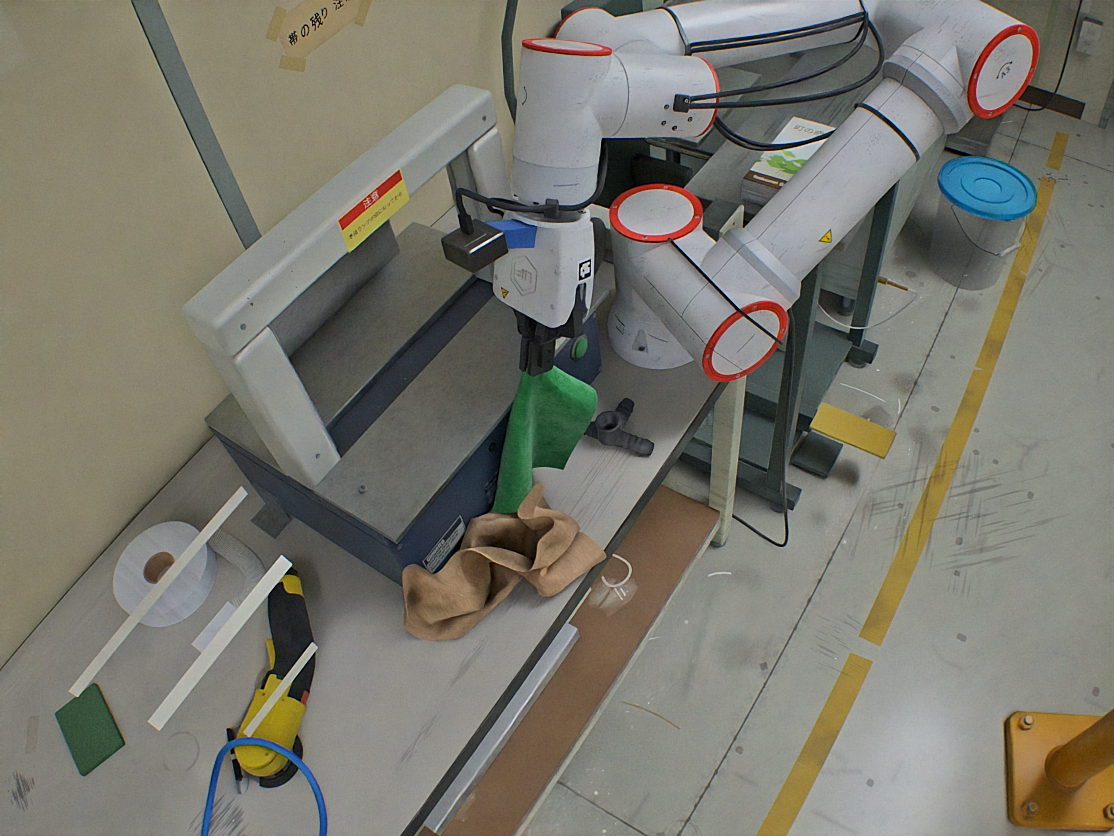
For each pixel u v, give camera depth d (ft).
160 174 2.915
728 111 4.604
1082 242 7.340
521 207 2.203
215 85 2.951
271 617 2.897
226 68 2.958
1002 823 4.346
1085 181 7.937
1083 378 6.314
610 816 4.720
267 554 3.242
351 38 3.434
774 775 4.753
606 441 3.325
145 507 3.464
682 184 5.284
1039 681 4.852
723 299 2.879
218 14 2.809
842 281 6.656
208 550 3.191
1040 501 5.668
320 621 3.028
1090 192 7.814
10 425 2.741
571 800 4.806
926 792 4.547
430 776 2.622
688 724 5.024
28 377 2.743
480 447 2.932
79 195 2.646
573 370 3.336
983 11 2.475
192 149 2.993
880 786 4.616
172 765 2.708
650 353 3.556
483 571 2.855
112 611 3.141
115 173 2.740
